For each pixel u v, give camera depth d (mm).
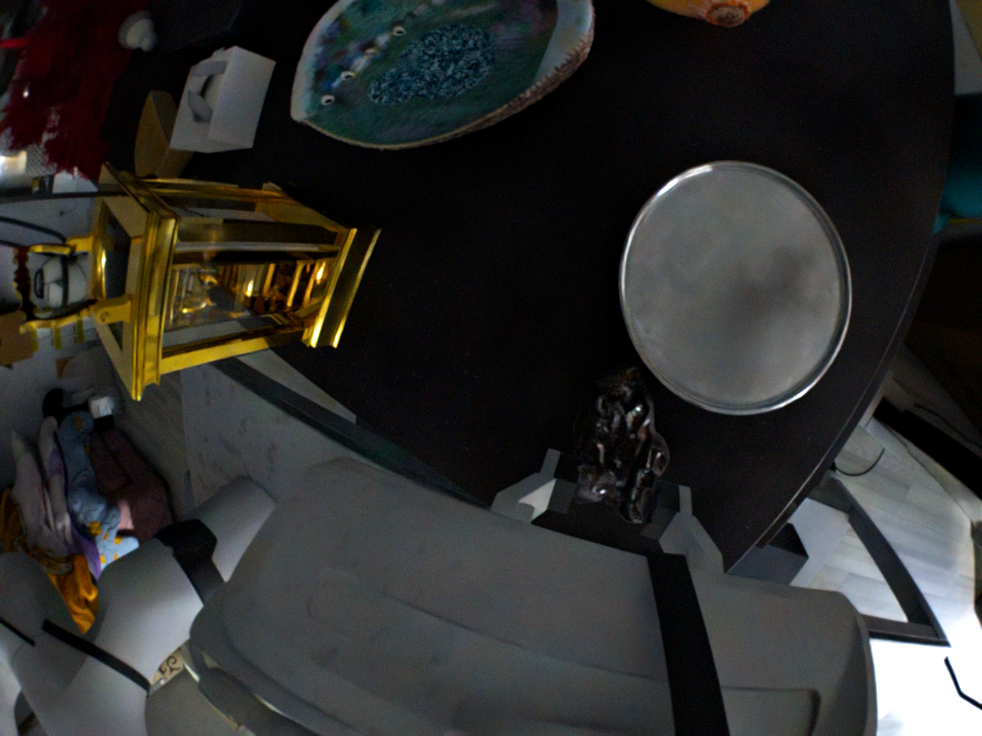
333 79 164
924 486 542
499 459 203
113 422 2112
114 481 1541
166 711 1104
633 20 127
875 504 611
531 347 184
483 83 155
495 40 149
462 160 174
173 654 1327
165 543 288
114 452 1749
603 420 162
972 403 389
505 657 78
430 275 194
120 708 138
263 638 69
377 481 118
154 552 274
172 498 1835
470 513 113
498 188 172
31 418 1537
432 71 162
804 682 62
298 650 69
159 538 292
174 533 303
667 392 166
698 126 133
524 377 189
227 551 331
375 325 212
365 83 165
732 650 75
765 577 457
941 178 84
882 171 102
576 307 172
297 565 89
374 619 83
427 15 150
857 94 95
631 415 158
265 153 217
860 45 83
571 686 72
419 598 88
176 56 228
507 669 76
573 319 174
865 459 613
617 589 94
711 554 112
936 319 340
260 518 379
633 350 168
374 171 192
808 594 87
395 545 100
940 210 138
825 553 498
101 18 216
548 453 152
